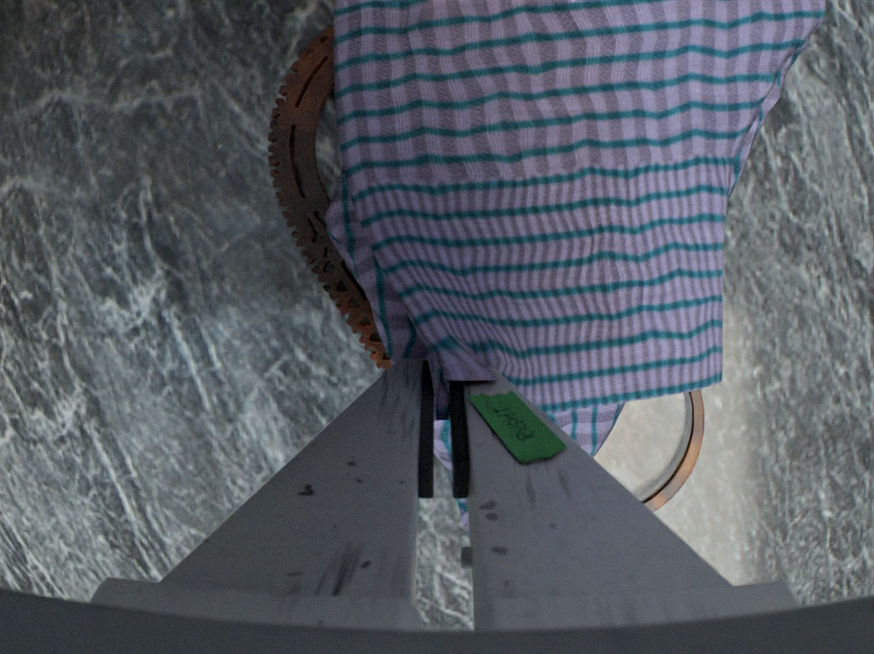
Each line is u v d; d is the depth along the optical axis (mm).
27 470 139
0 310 132
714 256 113
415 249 106
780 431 126
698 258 112
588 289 113
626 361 113
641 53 104
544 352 111
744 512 130
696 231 112
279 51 120
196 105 122
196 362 131
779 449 127
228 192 125
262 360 130
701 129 108
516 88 107
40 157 126
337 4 107
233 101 122
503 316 109
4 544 144
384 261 103
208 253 127
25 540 143
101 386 134
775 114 116
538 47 106
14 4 120
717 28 100
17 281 131
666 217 111
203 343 131
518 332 110
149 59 121
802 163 117
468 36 106
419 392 95
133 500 138
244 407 132
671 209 111
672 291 112
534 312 111
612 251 112
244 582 54
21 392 136
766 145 117
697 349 113
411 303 99
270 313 129
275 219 125
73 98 123
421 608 138
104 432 136
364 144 109
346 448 78
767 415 126
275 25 119
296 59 120
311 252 123
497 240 111
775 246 120
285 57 120
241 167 124
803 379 124
